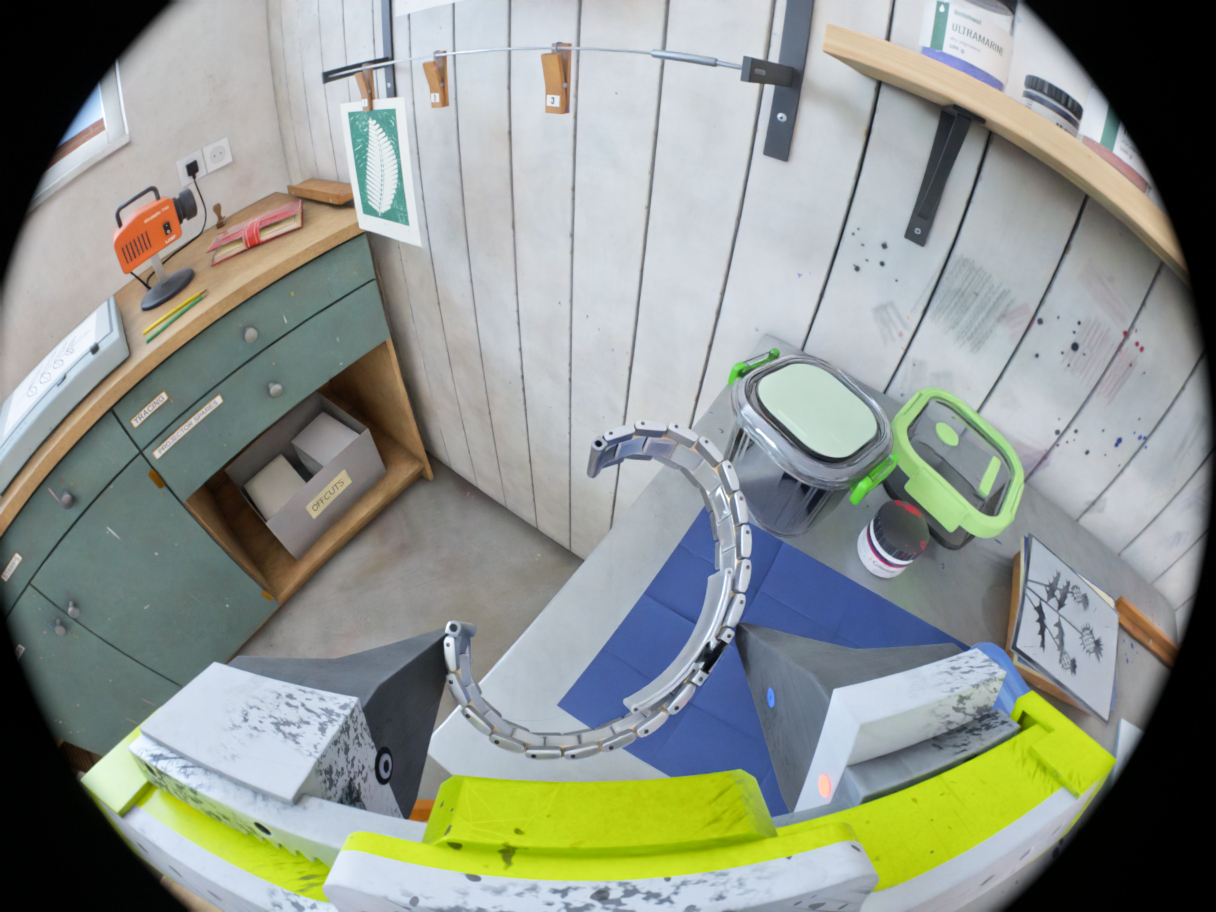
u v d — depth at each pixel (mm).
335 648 1108
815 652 93
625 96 471
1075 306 289
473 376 1084
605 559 364
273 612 1140
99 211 566
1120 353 265
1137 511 308
